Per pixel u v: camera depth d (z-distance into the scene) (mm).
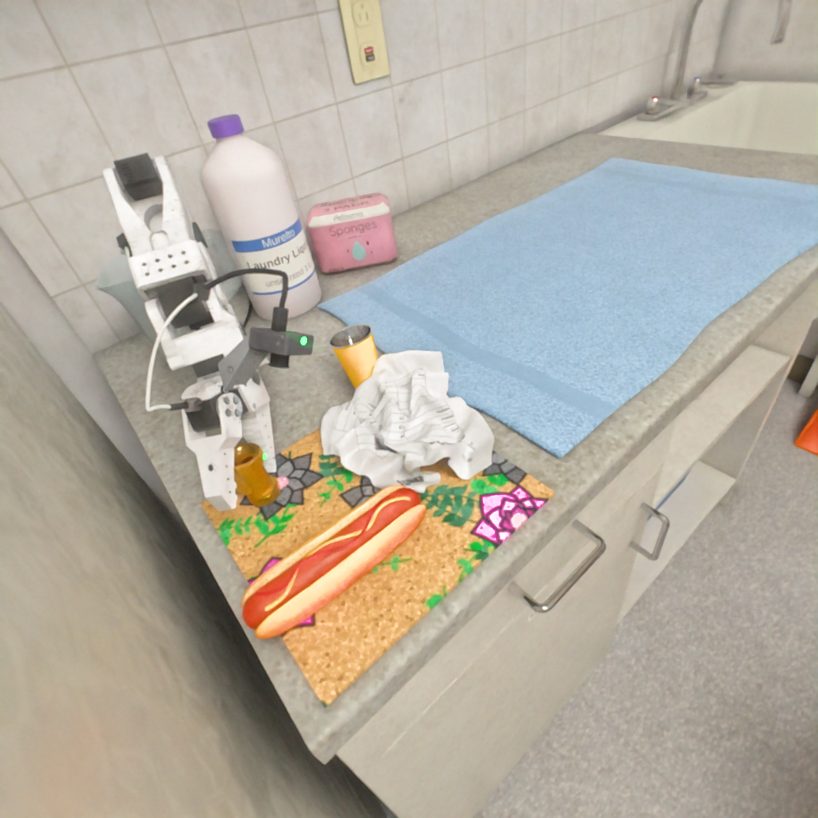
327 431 454
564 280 629
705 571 1222
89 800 138
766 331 1021
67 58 528
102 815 139
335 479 428
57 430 383
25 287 598
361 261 737
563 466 408
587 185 863
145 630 278
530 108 1001
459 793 701
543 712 851
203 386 372
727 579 1199
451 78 849
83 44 531
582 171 933
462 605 334
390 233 716
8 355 387
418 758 503
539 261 678
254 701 441
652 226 708
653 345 503
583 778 953
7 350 394
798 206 689
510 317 583
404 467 389
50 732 140
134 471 652
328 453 452
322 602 323
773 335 1015
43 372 482
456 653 440
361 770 415
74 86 541
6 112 516
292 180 747
